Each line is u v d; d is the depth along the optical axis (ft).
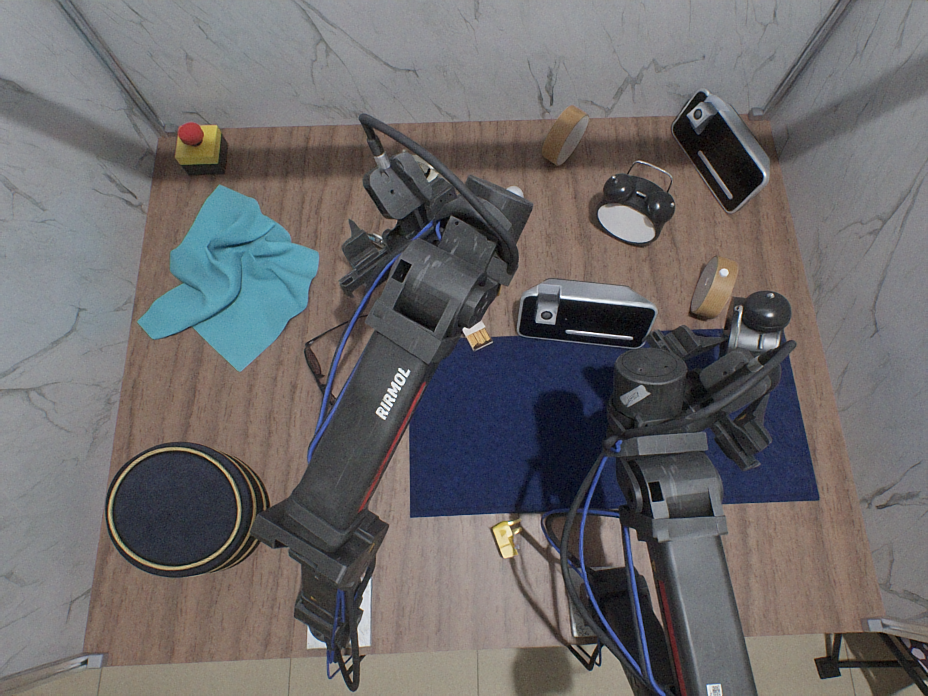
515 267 1.631
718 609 1.516
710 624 1.506
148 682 4.871
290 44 3.056
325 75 3.268
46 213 2.607
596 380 3.153
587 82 3.400
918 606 2.612
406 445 3.050
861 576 2.873
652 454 1.745
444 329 1.442
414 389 1.486
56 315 2.648
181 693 4.848
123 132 3.240
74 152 2.814
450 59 3.195
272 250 3.266
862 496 2.955
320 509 1.515
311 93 3.395
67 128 2.769
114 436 3.051
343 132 3.642
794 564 2.887
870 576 2.873
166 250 3.382
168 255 3.373
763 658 4.966
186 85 3.297
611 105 3.592
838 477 3.019
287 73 3.243
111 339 3.059
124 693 4.845
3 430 2.319
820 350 3.230
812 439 3.078
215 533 2.618
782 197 3.526
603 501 2.959
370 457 1.493
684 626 1.506
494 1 2.859
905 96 2.582
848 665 4.788
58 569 2.602
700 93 3.370
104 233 3.031
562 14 2.947
